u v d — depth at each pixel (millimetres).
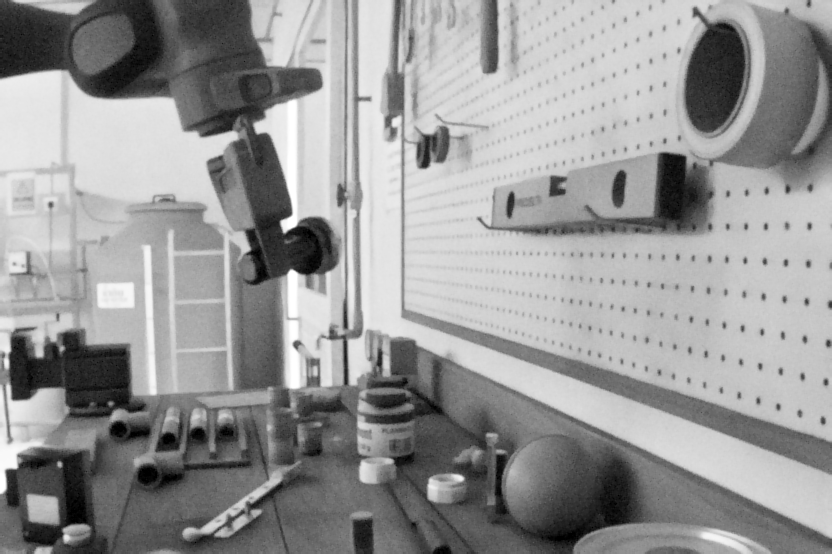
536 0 974
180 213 4766
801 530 586
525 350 1082
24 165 5176
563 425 987
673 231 722
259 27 5404
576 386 1000
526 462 823
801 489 607
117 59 677
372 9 2076
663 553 461
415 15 1553
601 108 835
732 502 660
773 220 584
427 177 1525
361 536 693
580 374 923
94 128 5255
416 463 1156
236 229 798
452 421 1438
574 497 808
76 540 545
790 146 521
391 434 1132
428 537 794
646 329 782
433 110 1462
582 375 918
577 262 922
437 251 1487
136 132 5337
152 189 5444
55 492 795
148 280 4542
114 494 993
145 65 686
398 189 1849
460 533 871
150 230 4663
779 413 595
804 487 604
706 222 670
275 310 5699
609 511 879
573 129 905
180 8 659
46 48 805
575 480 809
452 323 1409
